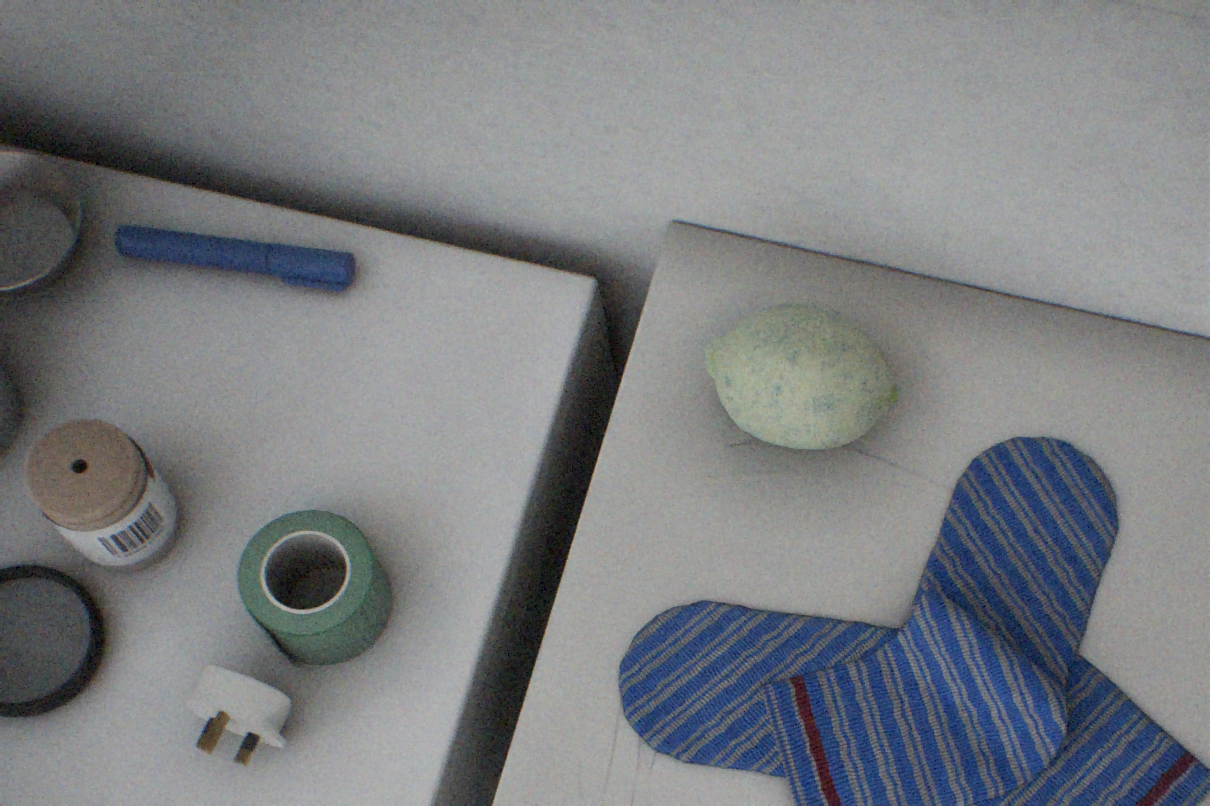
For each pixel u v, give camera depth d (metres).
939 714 0.997
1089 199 0.976
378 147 1.099
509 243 1.168
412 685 1.049
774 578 1.027
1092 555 1.027
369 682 1.049
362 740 1.039
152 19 1.031
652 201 1.082
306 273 1.110
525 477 1.087
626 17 0.927
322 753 1.037
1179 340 1.071
